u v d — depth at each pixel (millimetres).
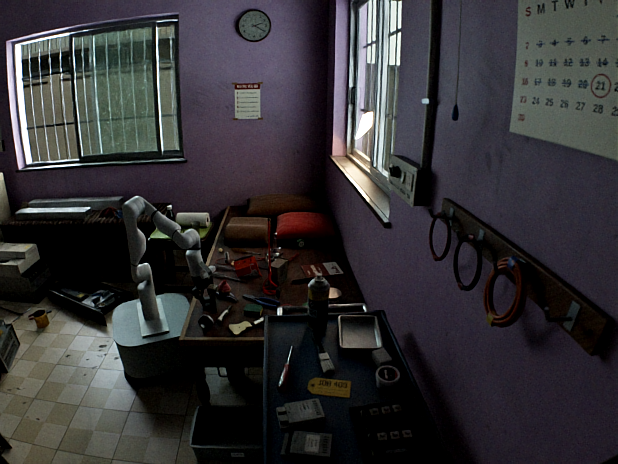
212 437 1476
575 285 433
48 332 2078
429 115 915
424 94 966
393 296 1295
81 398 1597
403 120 1151
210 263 2071
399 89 1169
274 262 1856
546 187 499
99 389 1681
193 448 1318
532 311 531
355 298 1740
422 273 1027
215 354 1475
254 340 1429
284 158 3009
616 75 322
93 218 2637
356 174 2072
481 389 670
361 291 1803
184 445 1420
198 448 1318
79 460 1240
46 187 2905
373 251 1575
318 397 833
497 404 604
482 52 648
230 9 2530
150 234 2629
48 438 1309
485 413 642
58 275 2726
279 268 1814
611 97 337
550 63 443
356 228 1909
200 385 1539
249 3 2525
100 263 2720
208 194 3070
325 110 2888
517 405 541
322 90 2826
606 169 372
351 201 2024
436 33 839
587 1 338
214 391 1763
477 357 700
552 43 429
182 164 2955
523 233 563
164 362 1759
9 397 1484
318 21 2618
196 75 2700
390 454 654
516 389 551
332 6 2406
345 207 2203
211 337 1432
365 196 1642
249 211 2695
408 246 1144
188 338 1416
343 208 2269
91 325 2212
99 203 2815
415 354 1061
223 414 1551
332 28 2453
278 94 2813
